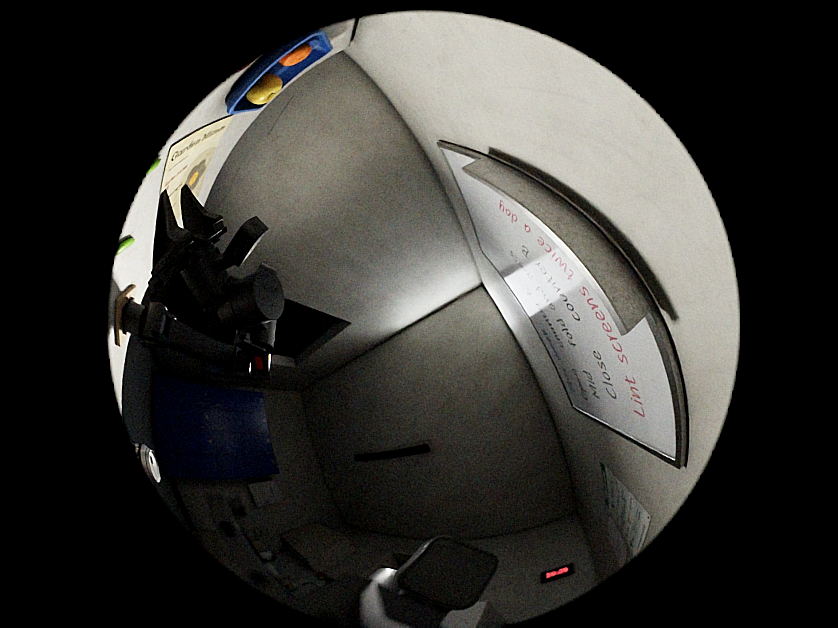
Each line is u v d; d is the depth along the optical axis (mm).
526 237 352
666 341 74
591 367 306
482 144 234
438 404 1694
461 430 1523
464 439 1483
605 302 132
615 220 104
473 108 149
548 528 662
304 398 2723
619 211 90
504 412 1404
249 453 1118
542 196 184
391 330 1996
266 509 877
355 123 356
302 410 2607
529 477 1086
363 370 2221
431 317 1980
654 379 97
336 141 398
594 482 350
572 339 371
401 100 260
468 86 100
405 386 1904
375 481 1722
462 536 1054
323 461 2186
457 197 683
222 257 103
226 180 251
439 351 1839
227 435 983
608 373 232
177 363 661
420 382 1841
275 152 306
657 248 60
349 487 1850
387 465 1726
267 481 1188
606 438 275
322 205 630
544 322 545
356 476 1855
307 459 2089
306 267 887
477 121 178
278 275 827
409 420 1777
